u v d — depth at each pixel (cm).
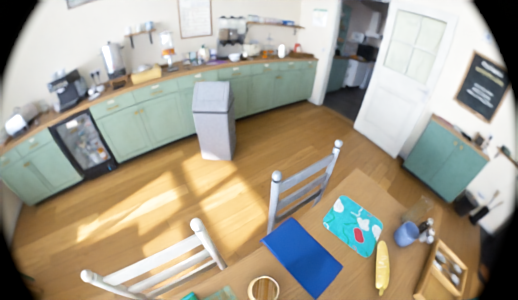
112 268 88.5
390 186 161.5
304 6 231.5
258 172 176.1
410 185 161.3
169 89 159.1
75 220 109.8
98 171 152.0
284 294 39.0
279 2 212.6
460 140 103.9
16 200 89.1
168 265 100.5
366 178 73.6
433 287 30.6
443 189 132.2
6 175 63.0
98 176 154.6
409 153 176.7
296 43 270.6
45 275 59.8
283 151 202.9
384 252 42.4
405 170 181.5
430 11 87.4
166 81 152.1
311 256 47.4
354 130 249.9
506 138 62.9
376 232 52.1
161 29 154.8
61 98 100.0
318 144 216.3
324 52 249.1
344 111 302.4
